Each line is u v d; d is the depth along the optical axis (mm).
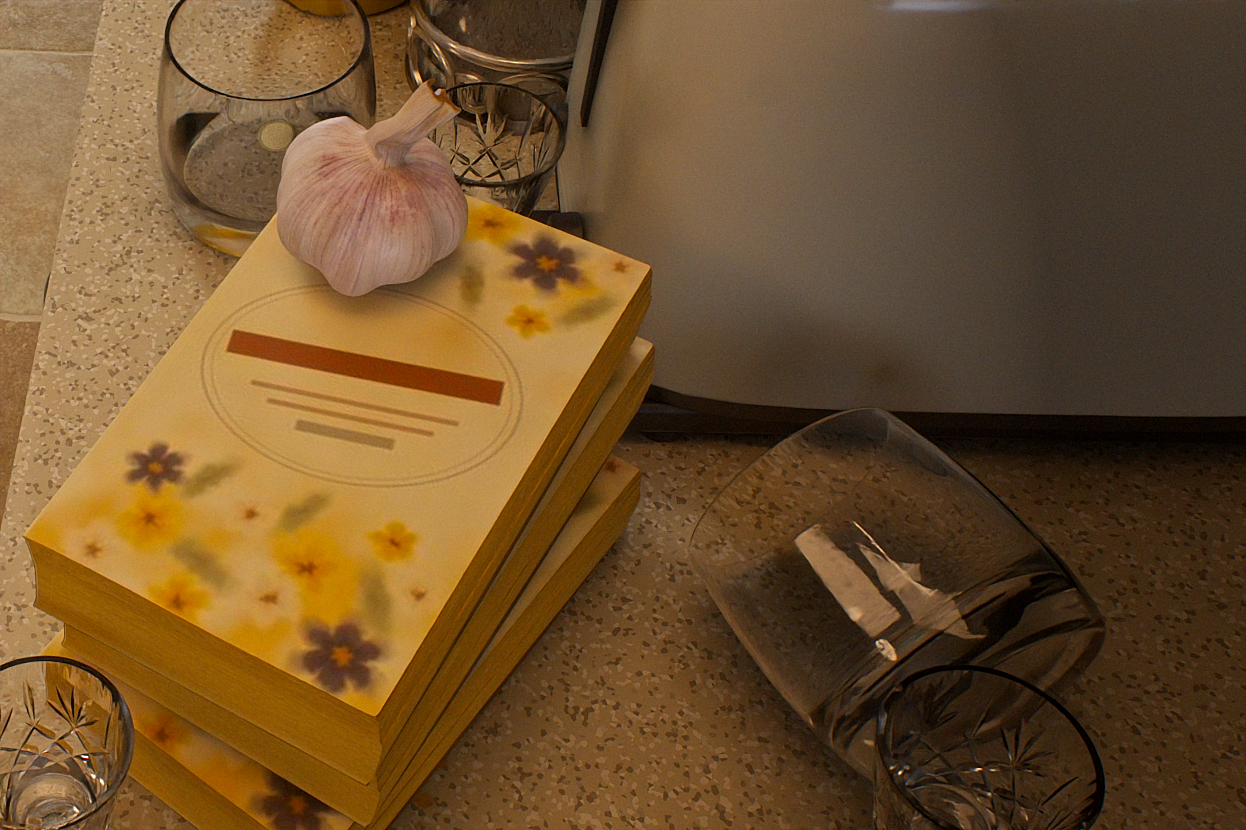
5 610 625
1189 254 564
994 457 649
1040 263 570
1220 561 620
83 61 2173
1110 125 529
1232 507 633
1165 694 590
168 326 704
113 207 747
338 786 517
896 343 600
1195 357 598
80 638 556
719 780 576
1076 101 523
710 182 565
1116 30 508
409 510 500
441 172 533
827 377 615
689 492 645
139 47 809
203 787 543
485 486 504
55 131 2098
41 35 2207
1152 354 597
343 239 522
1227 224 554
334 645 474
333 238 523
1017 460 648
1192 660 597
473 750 585
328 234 523
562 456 544
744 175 557
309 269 557
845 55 520
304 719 483
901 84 523
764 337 604
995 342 597
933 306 586
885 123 533
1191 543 625
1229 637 602
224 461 512
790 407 628
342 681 467
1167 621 606
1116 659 598
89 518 501
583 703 594
